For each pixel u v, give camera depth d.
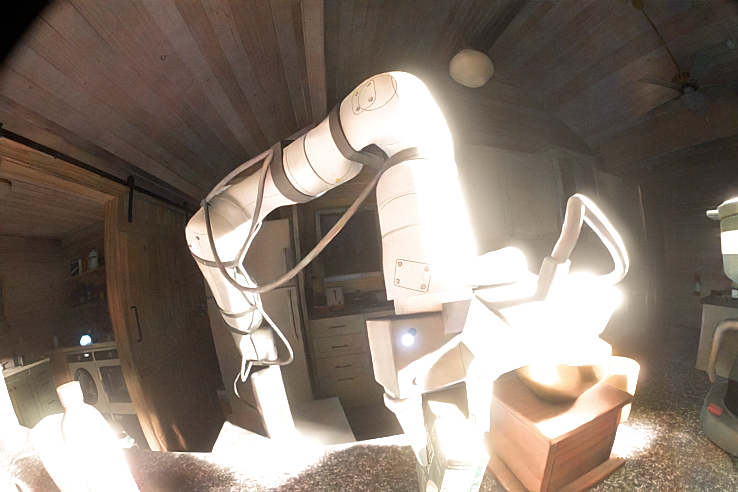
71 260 1.739
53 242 1.583
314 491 0.290
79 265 1.814
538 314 0.091
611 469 0.228
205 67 0.920
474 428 0.233
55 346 1.478
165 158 1.364
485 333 0.098
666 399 0.330
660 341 2.686
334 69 1.731
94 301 1.950
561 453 0.217
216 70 1.005
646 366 0.478
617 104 2.101
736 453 0.129
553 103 2.776
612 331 2.894
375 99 0.170
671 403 0.313
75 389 0.113
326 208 2.626
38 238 1.282
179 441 1.463
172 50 0.634
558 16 1.387
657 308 3.108
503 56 2.377
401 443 0.392
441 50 2.140
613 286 2.795
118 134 0.819
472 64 1.159
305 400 2.043
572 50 1.751
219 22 0.670
